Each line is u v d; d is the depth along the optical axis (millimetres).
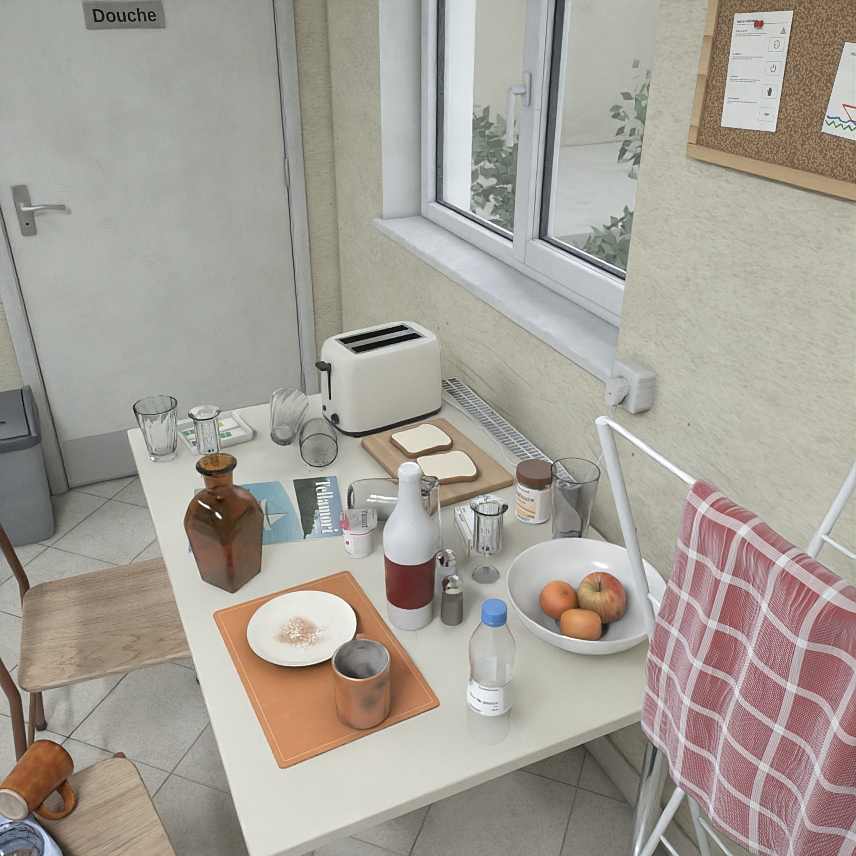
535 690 1212
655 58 1353
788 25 1096
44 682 1609
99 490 3032
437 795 1073
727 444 1378
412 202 2596
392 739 1135
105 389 2922
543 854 1787
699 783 737
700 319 1377
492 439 1851
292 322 3101
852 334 1117
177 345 2959
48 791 1310
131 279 2792
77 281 2725
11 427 2562
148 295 2839
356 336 1894
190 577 1438
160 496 1658
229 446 1829
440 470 1685
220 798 1907
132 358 2913
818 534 1013
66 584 1864
